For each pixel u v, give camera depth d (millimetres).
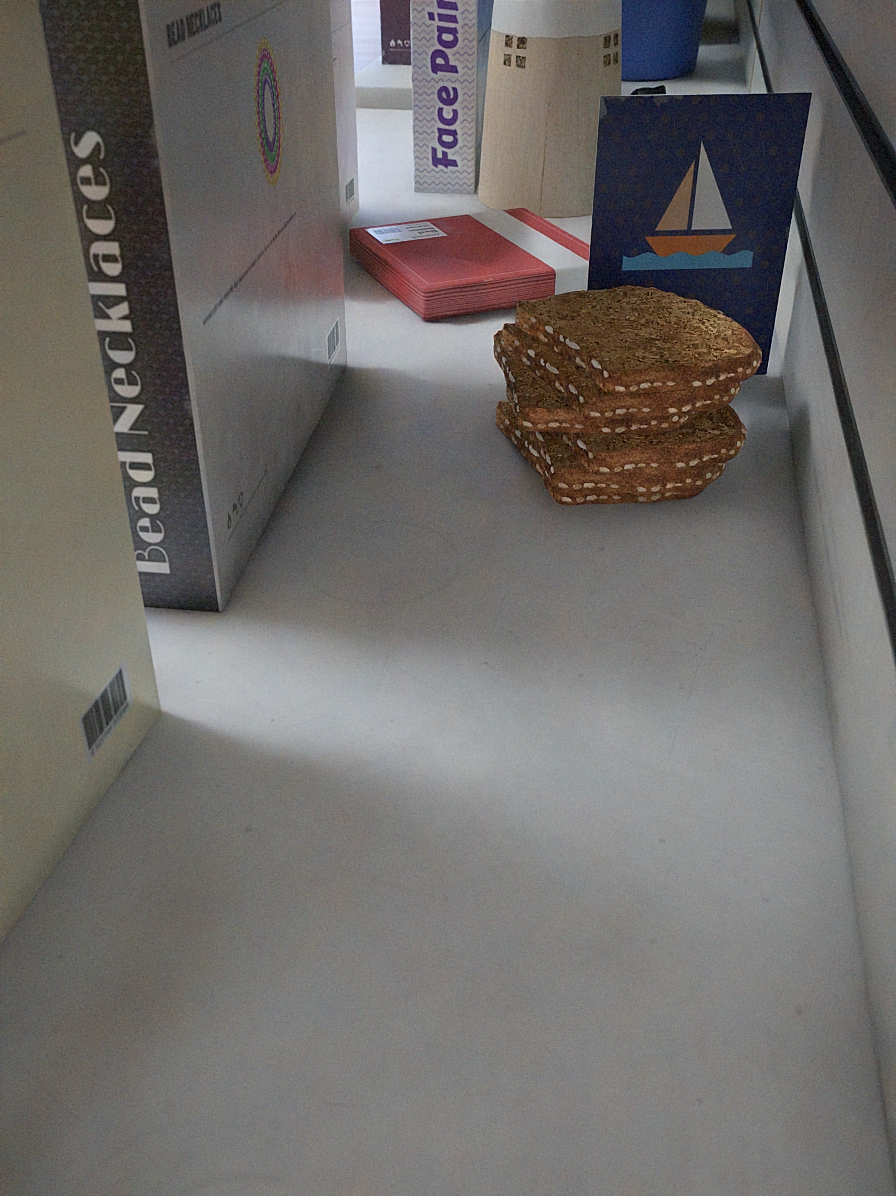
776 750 469
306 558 590
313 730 479
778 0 1120
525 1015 366
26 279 352
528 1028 362
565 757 466
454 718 486
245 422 564
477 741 474
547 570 581
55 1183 321
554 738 475
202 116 474
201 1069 350
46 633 390
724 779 455
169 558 536
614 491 619
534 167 1064
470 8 1061
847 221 566
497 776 456
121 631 443
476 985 375
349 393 758
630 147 694
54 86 425
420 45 1083
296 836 430
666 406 604
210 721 484
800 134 697
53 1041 358
